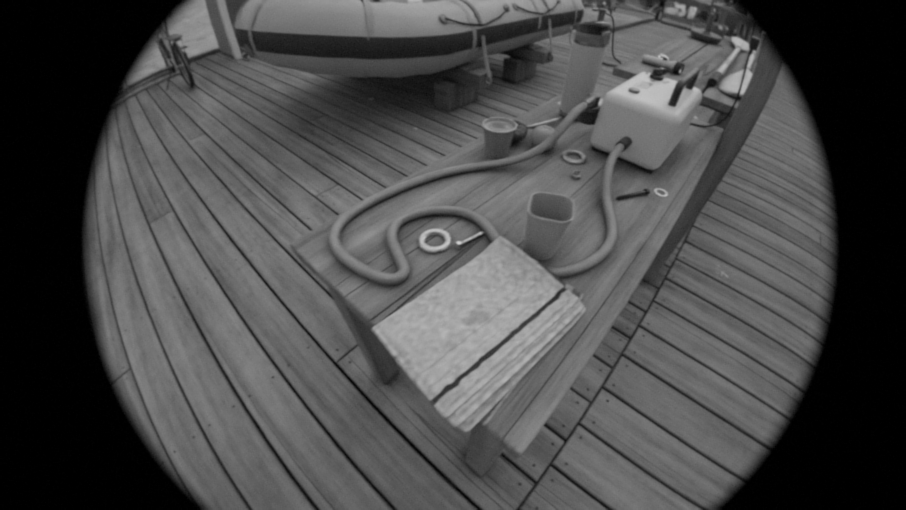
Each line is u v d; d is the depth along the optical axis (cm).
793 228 150.0
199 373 97.1
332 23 146.9
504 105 239.3
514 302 43.8
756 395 92.2
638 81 70.7
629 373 100.0
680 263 132.5
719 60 134.8
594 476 79.8
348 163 182.6
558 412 92.2
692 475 77.9
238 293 119.9
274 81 283.0
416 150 192.6
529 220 46.2
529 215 45.3
